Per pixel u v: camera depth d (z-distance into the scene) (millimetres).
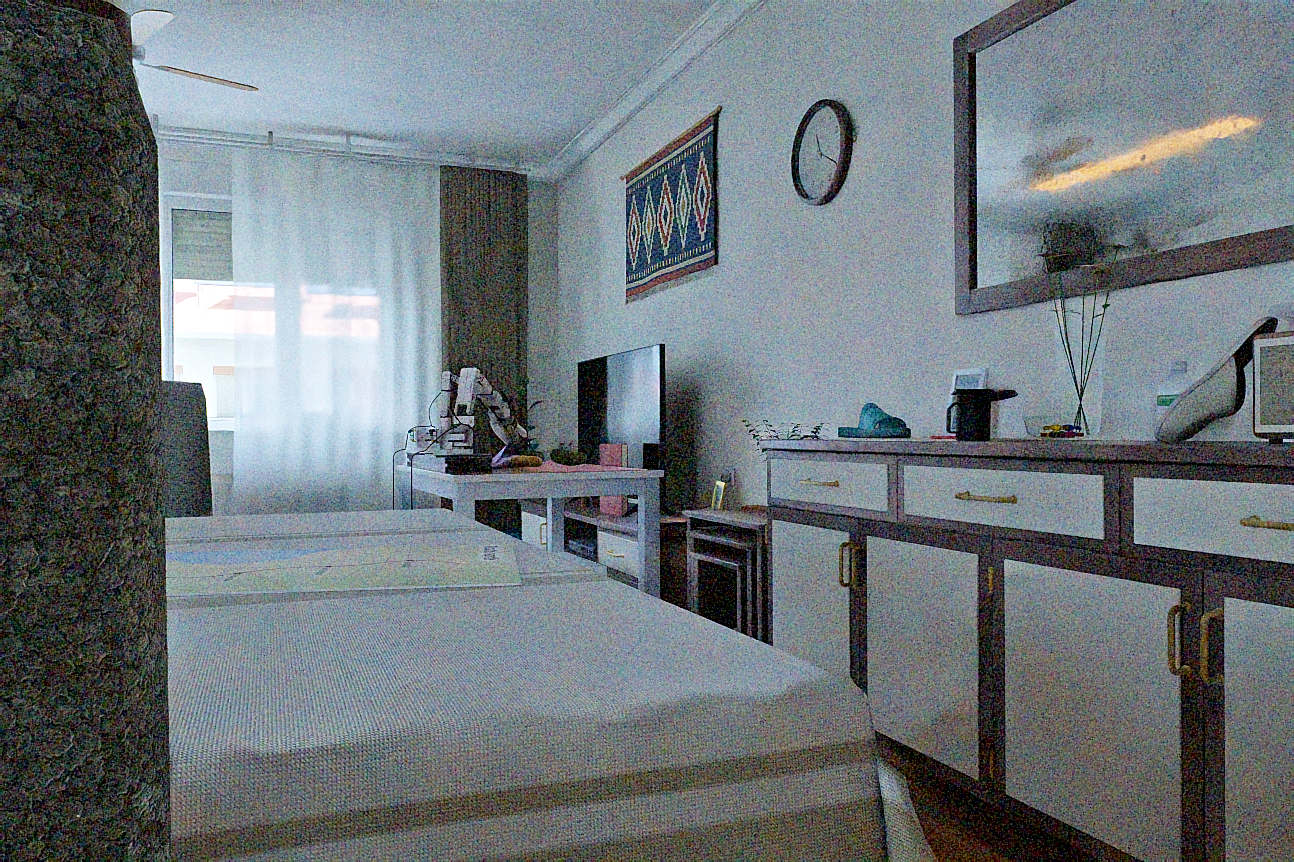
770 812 349
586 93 4833
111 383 162
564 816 325
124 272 162
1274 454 1318
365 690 357
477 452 5707
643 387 4058
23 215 151
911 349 2812
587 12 3897
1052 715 1712
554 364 6199
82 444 161
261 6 3825
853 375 3090
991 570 1854
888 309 2915
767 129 3611
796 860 350
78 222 156
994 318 2490
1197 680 1449
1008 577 1812
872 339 2992
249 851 290
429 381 5721
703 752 344
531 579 622
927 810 2176
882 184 2940
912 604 2082
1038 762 1744
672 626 470
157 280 174
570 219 5951
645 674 378
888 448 2137
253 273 5398
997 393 2075
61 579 162
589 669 386
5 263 151
